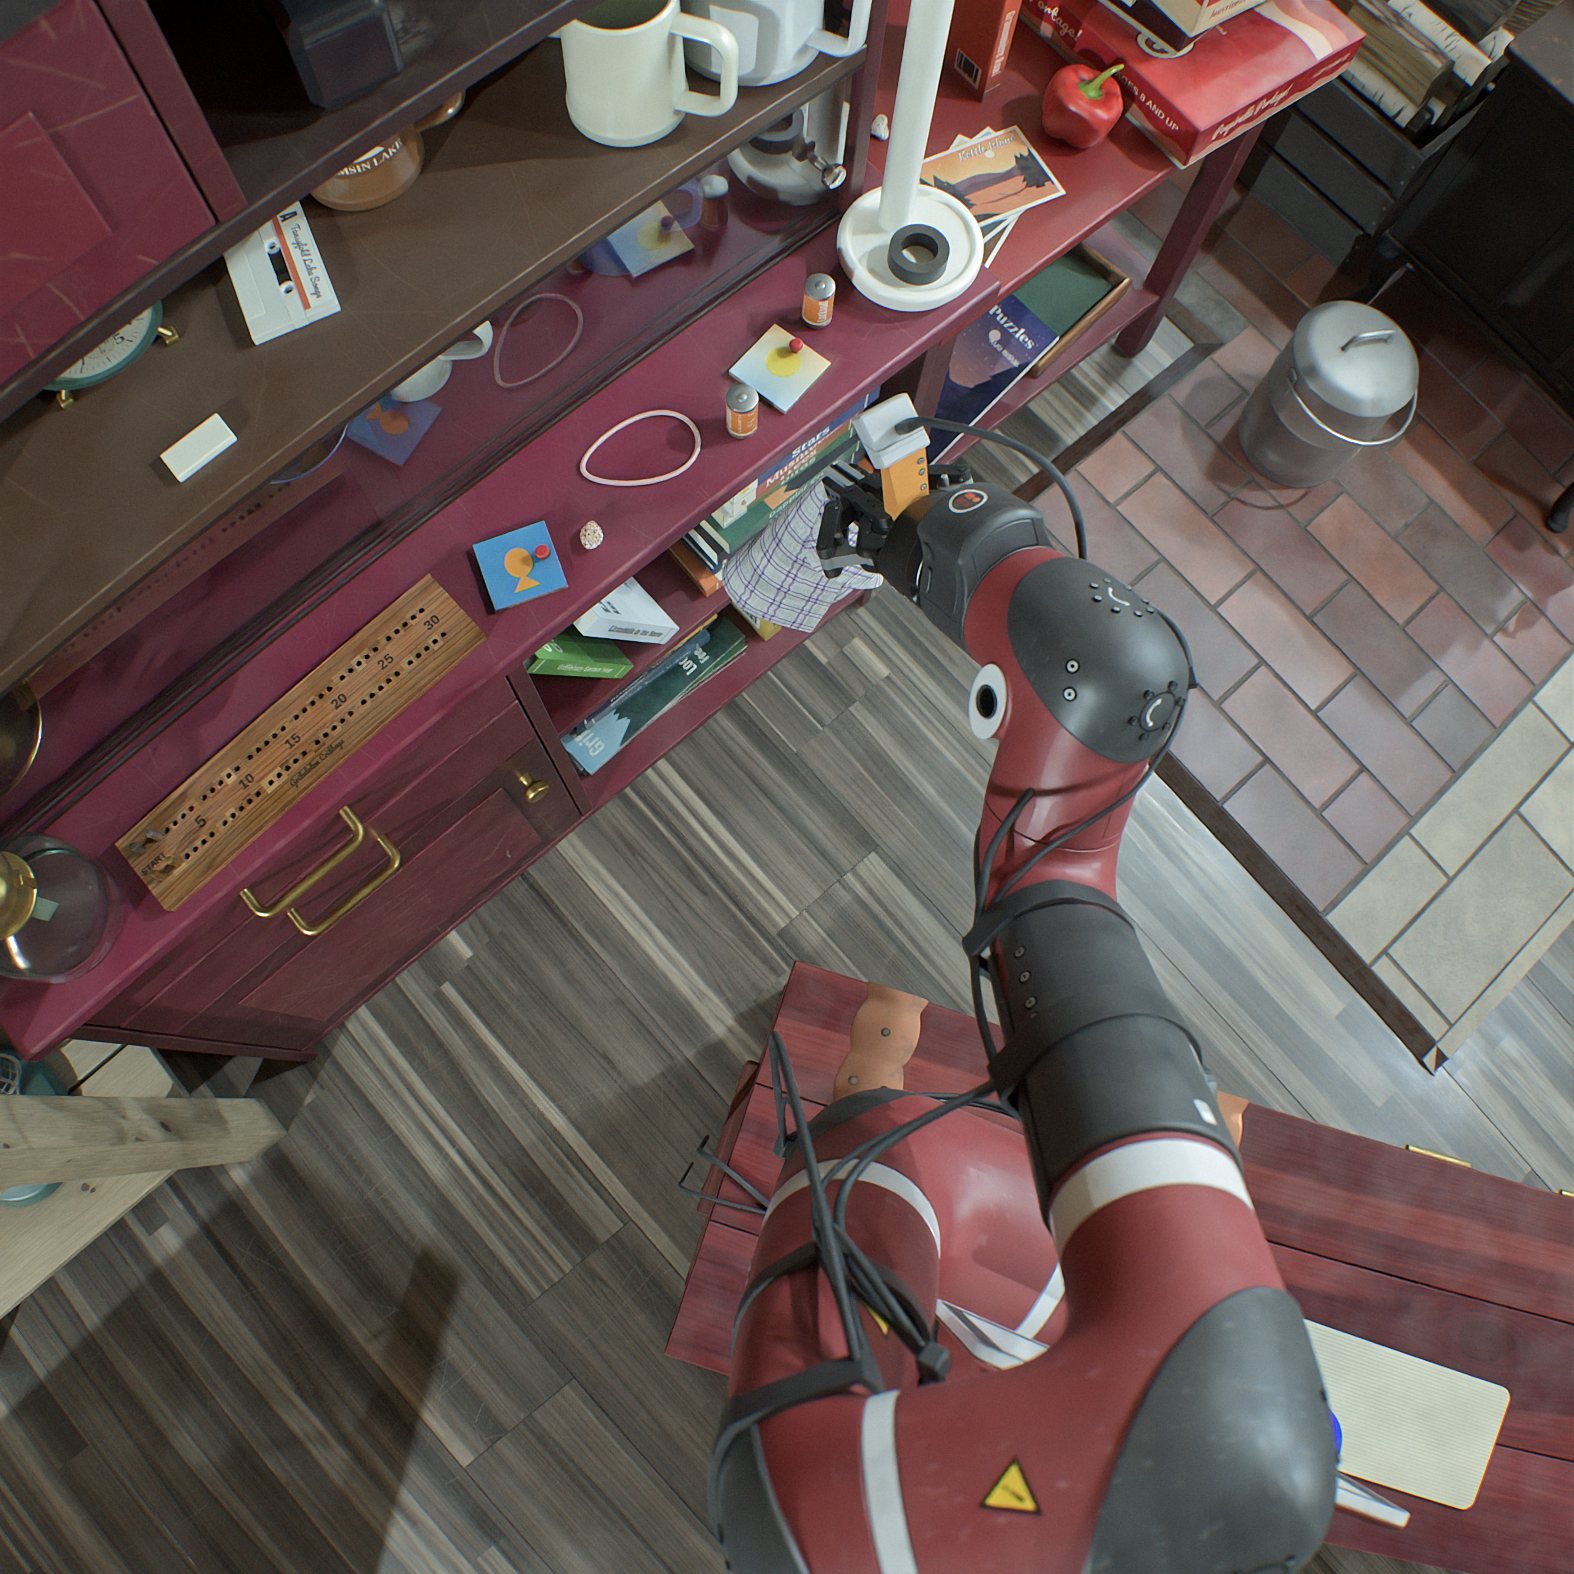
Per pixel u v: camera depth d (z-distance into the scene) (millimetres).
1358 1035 1739
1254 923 1776
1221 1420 432
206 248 666
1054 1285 810
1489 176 1582
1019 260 1302
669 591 1445
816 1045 1223
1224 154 1522
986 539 759
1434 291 2013
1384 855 1790
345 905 1216
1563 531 1913
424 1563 1565
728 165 1175
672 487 1095
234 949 1187
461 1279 1655
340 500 1090
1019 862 761
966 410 1699
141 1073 1464
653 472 1098
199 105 684
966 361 1696
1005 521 760
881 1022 1227
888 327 1134
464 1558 1567
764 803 1810
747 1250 1178
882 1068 1217
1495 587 1888
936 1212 781
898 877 1787
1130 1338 475
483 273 895
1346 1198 1191
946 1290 826
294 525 1085
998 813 772
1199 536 1900
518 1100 1711
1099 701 698
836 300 1140
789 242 1153
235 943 1177
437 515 1087
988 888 768
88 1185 1432
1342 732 1830
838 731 1835
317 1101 1707
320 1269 1654
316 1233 1665
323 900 1258
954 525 772
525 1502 1587
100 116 551
